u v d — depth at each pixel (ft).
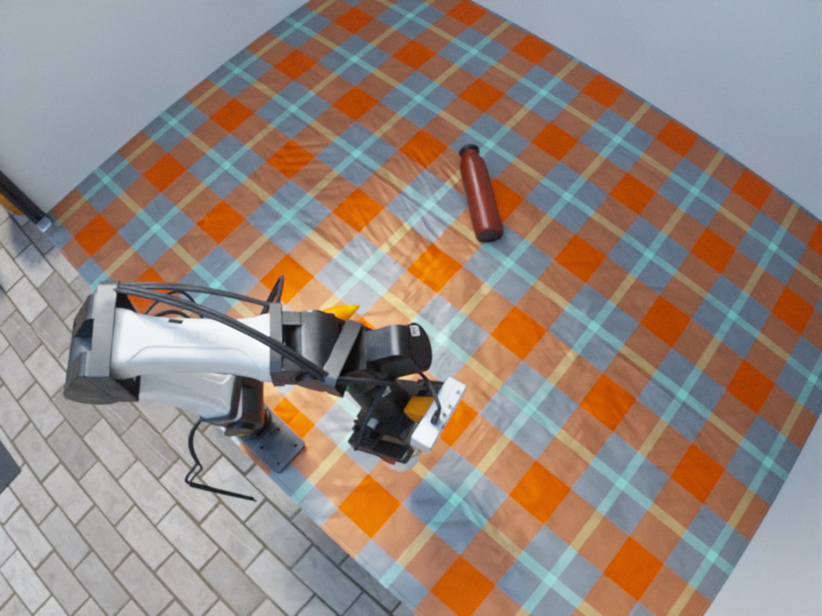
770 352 3.164
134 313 1.839
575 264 3.410
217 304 3.364
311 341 1.959
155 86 3.760
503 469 2.964
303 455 3.016
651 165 3.682
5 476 5.704
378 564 2.795
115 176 3.758
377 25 4.237
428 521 2.873
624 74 3.864
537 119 3.841
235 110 3.941
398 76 4.019
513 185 3.635
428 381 2.106
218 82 4.057
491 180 3.652
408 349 2.022
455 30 4.196
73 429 5.925
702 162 3.690
